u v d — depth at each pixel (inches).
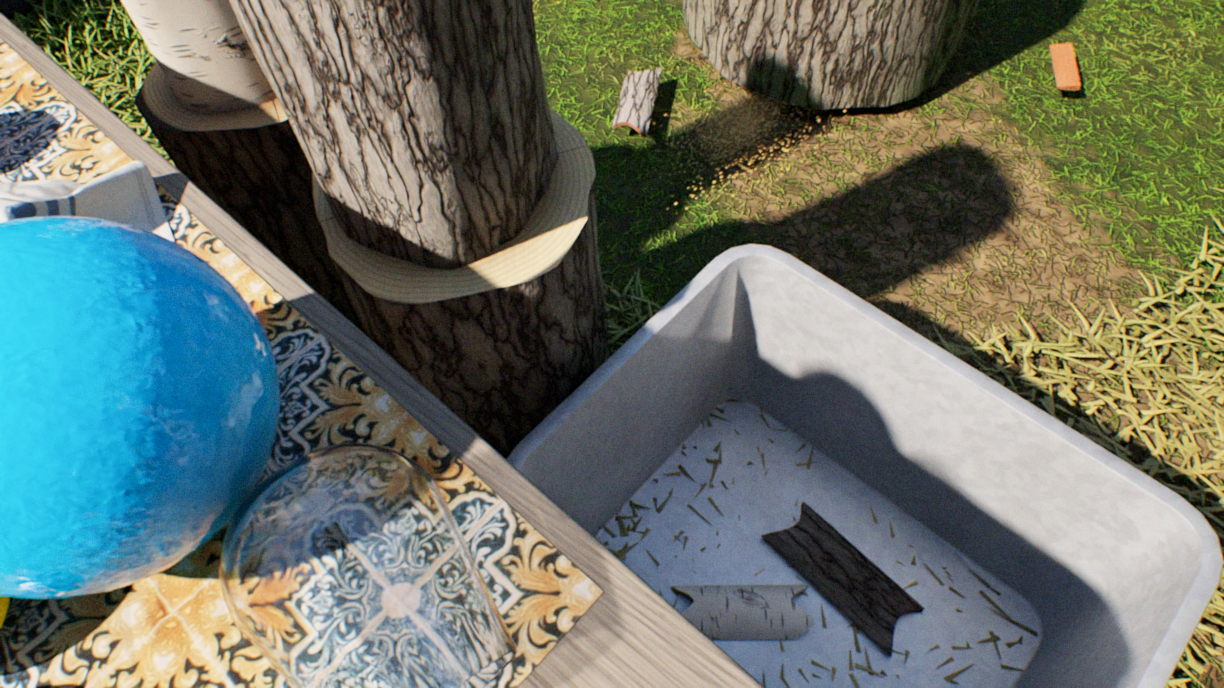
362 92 21.28
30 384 11.00
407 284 26.95
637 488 39.20
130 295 12.08
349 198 25.80
